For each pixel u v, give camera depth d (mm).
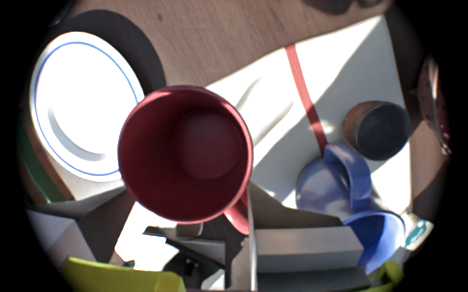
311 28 242
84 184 367
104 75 277
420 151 283
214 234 377
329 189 223
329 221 75
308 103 275
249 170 108
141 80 285
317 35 244
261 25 246
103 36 266
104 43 252
